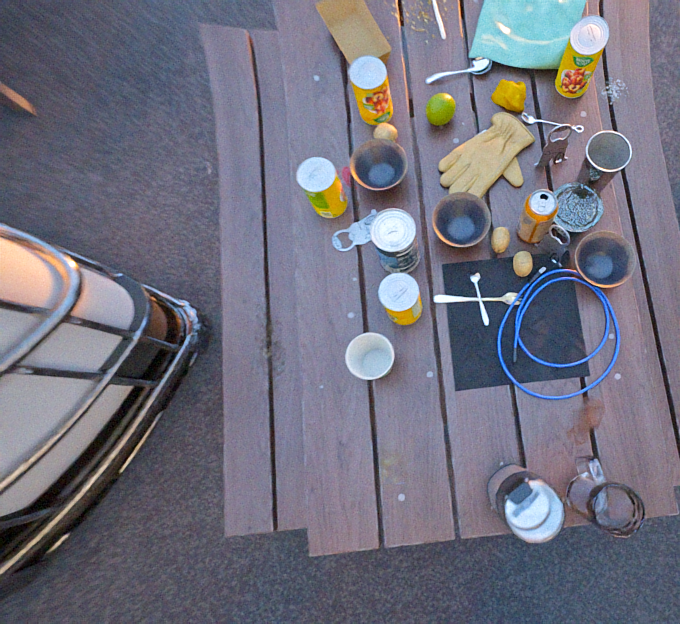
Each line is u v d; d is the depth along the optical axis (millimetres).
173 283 1634
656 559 1454
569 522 792
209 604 1432
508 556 1455
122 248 1658
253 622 1421
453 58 974
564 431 822
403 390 837
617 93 1288
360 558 1455
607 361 847
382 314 865
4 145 1715
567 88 934
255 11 1840
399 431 822
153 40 1806
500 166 898
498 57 950
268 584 1441
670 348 1148
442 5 995
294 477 1088
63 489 1403
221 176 1241
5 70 1759
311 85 961
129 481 1503
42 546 1474
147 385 1400
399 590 1436
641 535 1468
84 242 1661
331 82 963
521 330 857
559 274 879
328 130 941
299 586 1439
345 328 860
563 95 955
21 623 1442
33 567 1418
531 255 887
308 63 971
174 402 1552
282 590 1437
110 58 1787
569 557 1455
